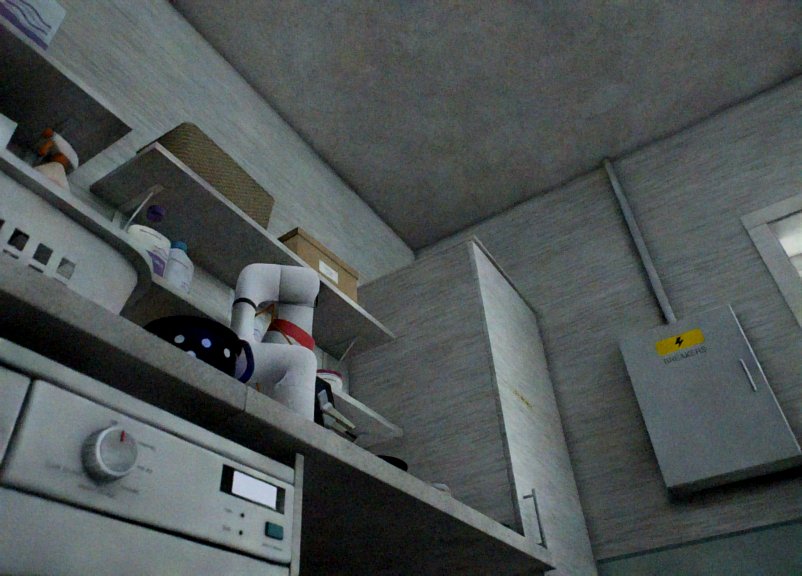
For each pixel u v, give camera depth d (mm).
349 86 2505
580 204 2879
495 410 1852
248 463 781
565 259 2763
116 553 587
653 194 2689
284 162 2470
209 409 774
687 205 2570
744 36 2443
